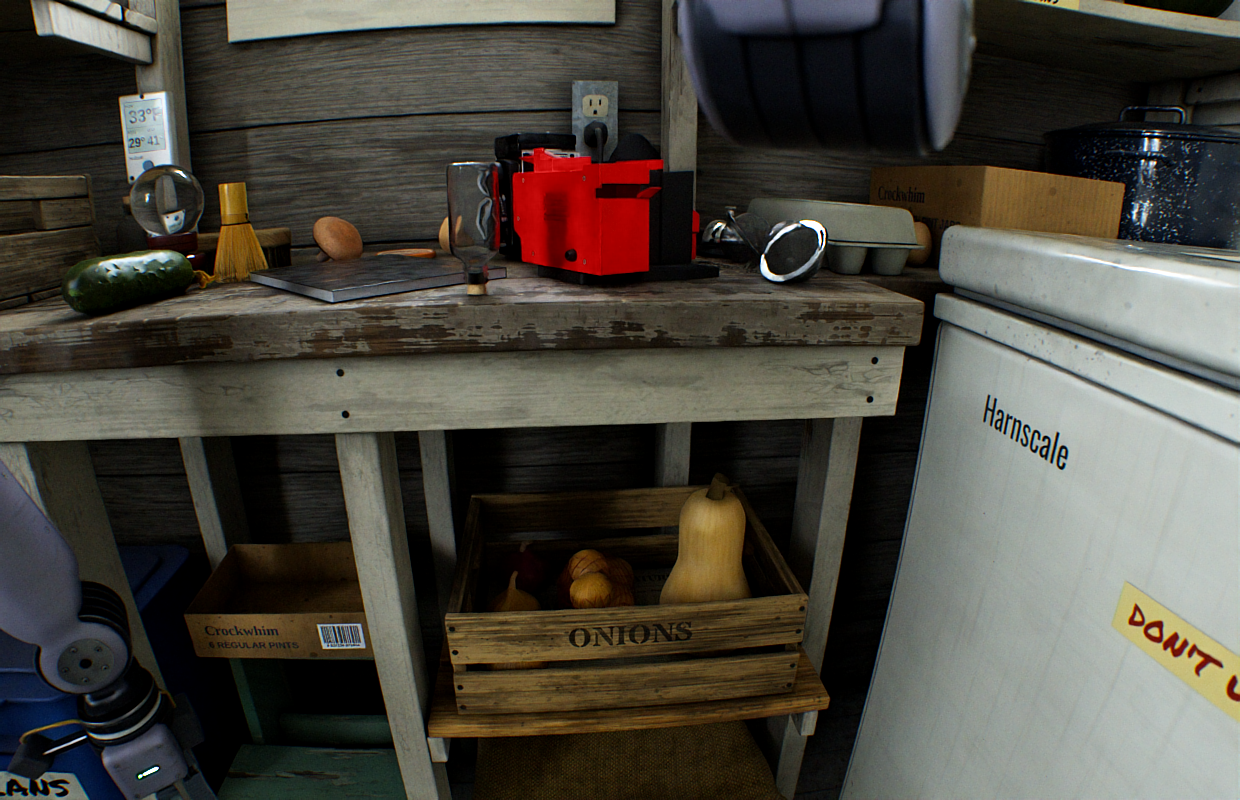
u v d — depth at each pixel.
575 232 0.547
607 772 0.884
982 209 0.639
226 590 0.846
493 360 0.517
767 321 0.500
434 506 0.946
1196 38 0.643
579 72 0.863
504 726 0.668
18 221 0.668
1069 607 0.436
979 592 0.553
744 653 0.764
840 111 0.181
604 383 0.532
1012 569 0.507
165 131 0.728
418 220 0.910
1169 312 0.339
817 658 0.850
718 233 0.770
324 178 0.876
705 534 0.695
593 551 0.824
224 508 0.924
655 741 0.934
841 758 1.110
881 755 0.726
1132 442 0.378
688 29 0.183
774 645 0.728
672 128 0.813
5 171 0.809
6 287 0.548
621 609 0.647
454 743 1.155
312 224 0.895
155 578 0.823
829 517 0.775
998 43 0.788
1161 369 0.355
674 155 0.825
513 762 0.873
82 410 0.493
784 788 0.937
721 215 0.948
